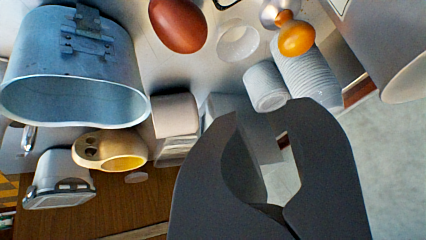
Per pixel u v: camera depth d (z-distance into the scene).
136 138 0.464
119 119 0.288
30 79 0.247
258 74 0.402
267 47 0.377
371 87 0.345
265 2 0.291
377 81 0.188
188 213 0.087
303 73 0.314
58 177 0.450
